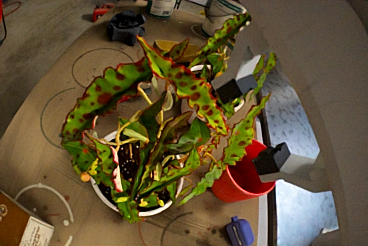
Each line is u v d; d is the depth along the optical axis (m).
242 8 0.577
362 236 0.056
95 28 0.571
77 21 1.775
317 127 0.067
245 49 0.086
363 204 0.055
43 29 1.570
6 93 1.071
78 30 1.687
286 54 0.066
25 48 1.361
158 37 0.626
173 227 0.321
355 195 0.058
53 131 0.347
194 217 0.342
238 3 0.566
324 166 0.077
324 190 0.078
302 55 0.061
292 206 0.445
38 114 0.353
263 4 0.063
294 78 0.068
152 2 0.655
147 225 0.310
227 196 0.337
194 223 0.335
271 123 0.595
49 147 0.326
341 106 0.056
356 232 0.059
